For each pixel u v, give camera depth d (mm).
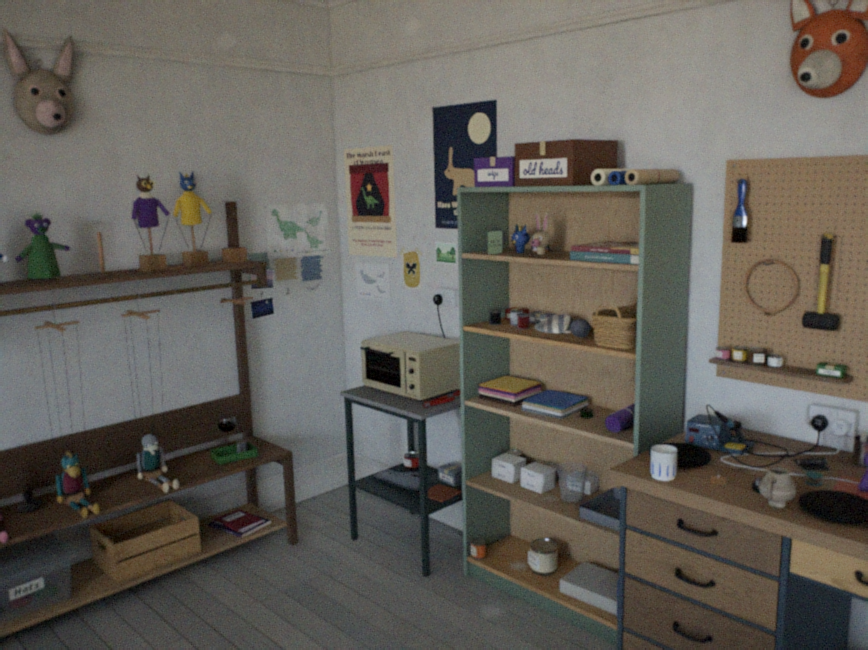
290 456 3831
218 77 3796
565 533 3500
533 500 3233
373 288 4282
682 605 2380
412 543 3896
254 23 3898
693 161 2826
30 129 3229
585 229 3175
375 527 4086
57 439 3386
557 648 3000
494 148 3499
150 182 3390
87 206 3429
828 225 2501
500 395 3321
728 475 2381
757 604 2199
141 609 3348
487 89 3479
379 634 3121
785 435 2732
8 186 3197
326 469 4550
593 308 3205
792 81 2537
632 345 2816
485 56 3459
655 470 2355
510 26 3333
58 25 3257
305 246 4279
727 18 2659
